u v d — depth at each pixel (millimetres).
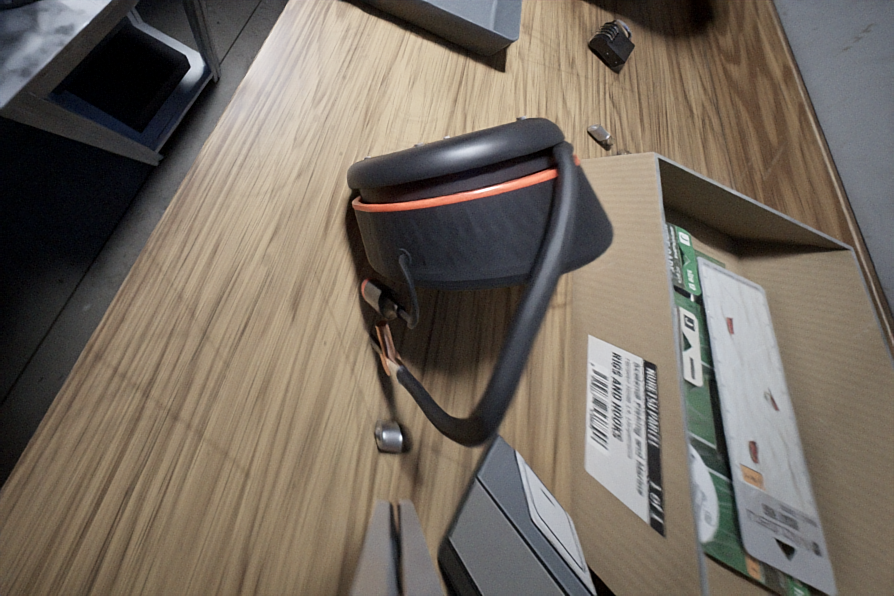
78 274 923
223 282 284
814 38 415
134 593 207
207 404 249
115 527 217
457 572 217
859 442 265
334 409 260
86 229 971
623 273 296
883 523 244
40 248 933
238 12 1385
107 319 261
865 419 267
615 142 416
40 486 219
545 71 447
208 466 236
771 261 349
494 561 209
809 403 293
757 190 397
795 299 324
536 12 494
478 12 469
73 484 221
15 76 398
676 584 199
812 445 283
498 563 207
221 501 229
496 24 454
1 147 1025
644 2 548
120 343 256
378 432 251
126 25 1008
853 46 382
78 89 902
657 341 255
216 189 315
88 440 231
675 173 326
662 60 495
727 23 508
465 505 243
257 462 241
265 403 255
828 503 266
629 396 256
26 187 991
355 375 272
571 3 516
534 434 275
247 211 311
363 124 369
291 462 244
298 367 268
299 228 312
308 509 235
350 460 249
